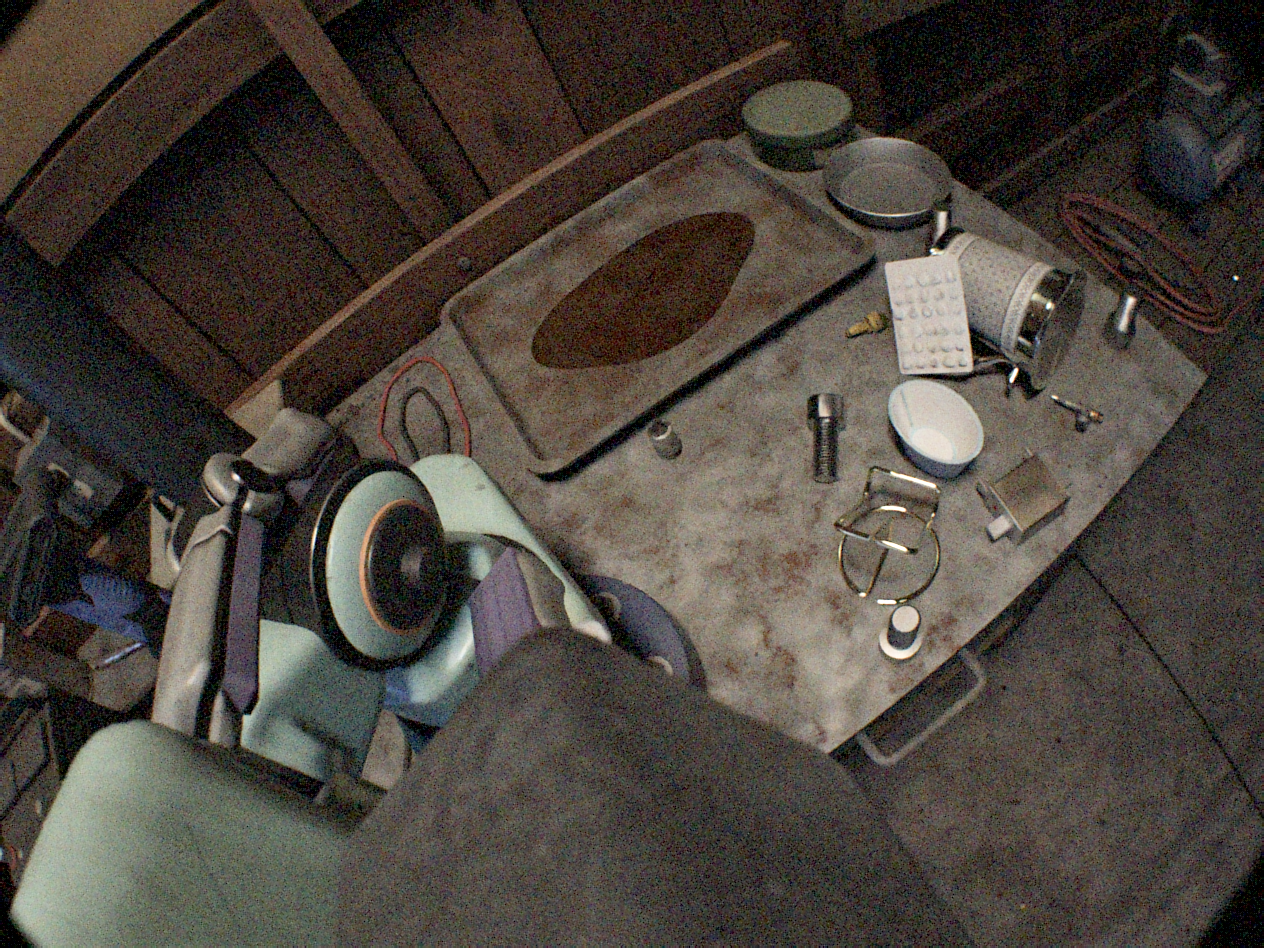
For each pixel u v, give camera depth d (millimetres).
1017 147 1207
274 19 424
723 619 491
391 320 703
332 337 677
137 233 559
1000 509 435
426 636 253
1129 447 432
